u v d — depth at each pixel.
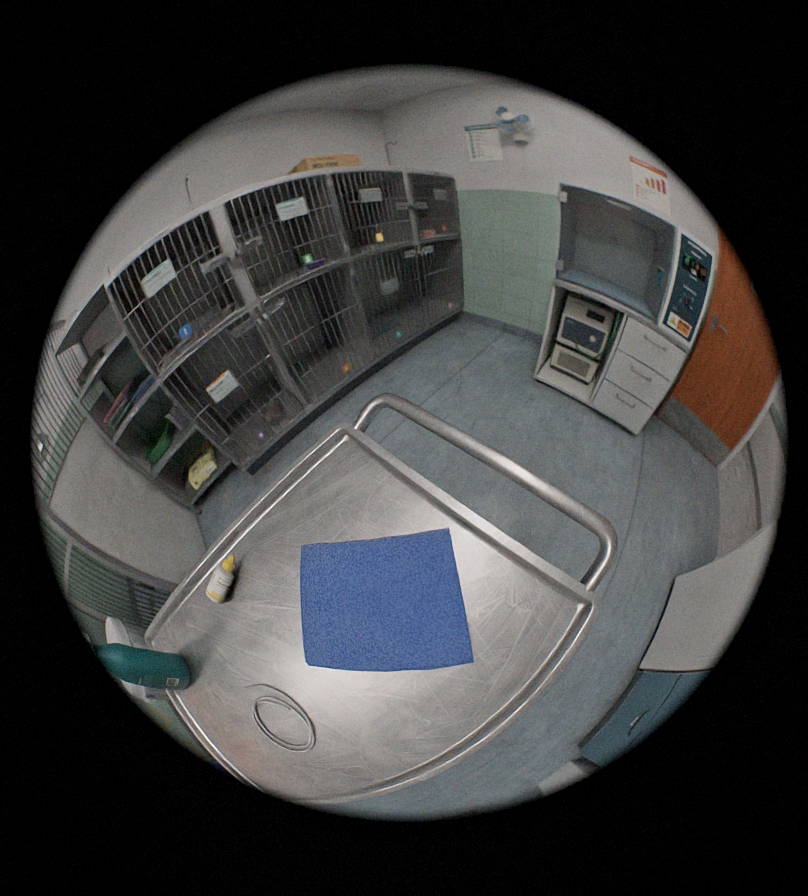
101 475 0.385
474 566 0.222
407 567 0.220
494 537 0.219
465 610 0.194
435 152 0.849
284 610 0.207
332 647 0.170
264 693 0.127
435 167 1.002
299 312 1.614
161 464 0.874
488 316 2.023
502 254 1.434
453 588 0.200
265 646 0.174
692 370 0.691
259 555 0.253
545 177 0.639
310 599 0.204
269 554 0.253
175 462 1.263
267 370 1.671
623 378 0.958
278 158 0.543
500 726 0.088
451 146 0.738
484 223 1.289
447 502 0.251
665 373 0.697
